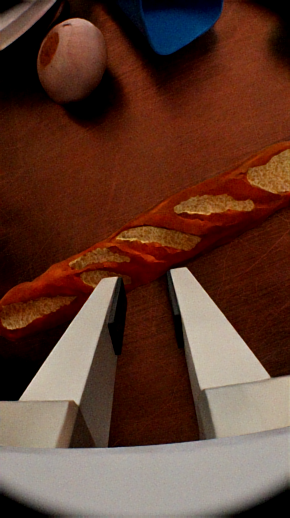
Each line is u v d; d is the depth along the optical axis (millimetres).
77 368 54
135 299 168
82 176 177
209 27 157
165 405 163
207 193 136
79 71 140
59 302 154
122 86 173
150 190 167
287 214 150
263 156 133
